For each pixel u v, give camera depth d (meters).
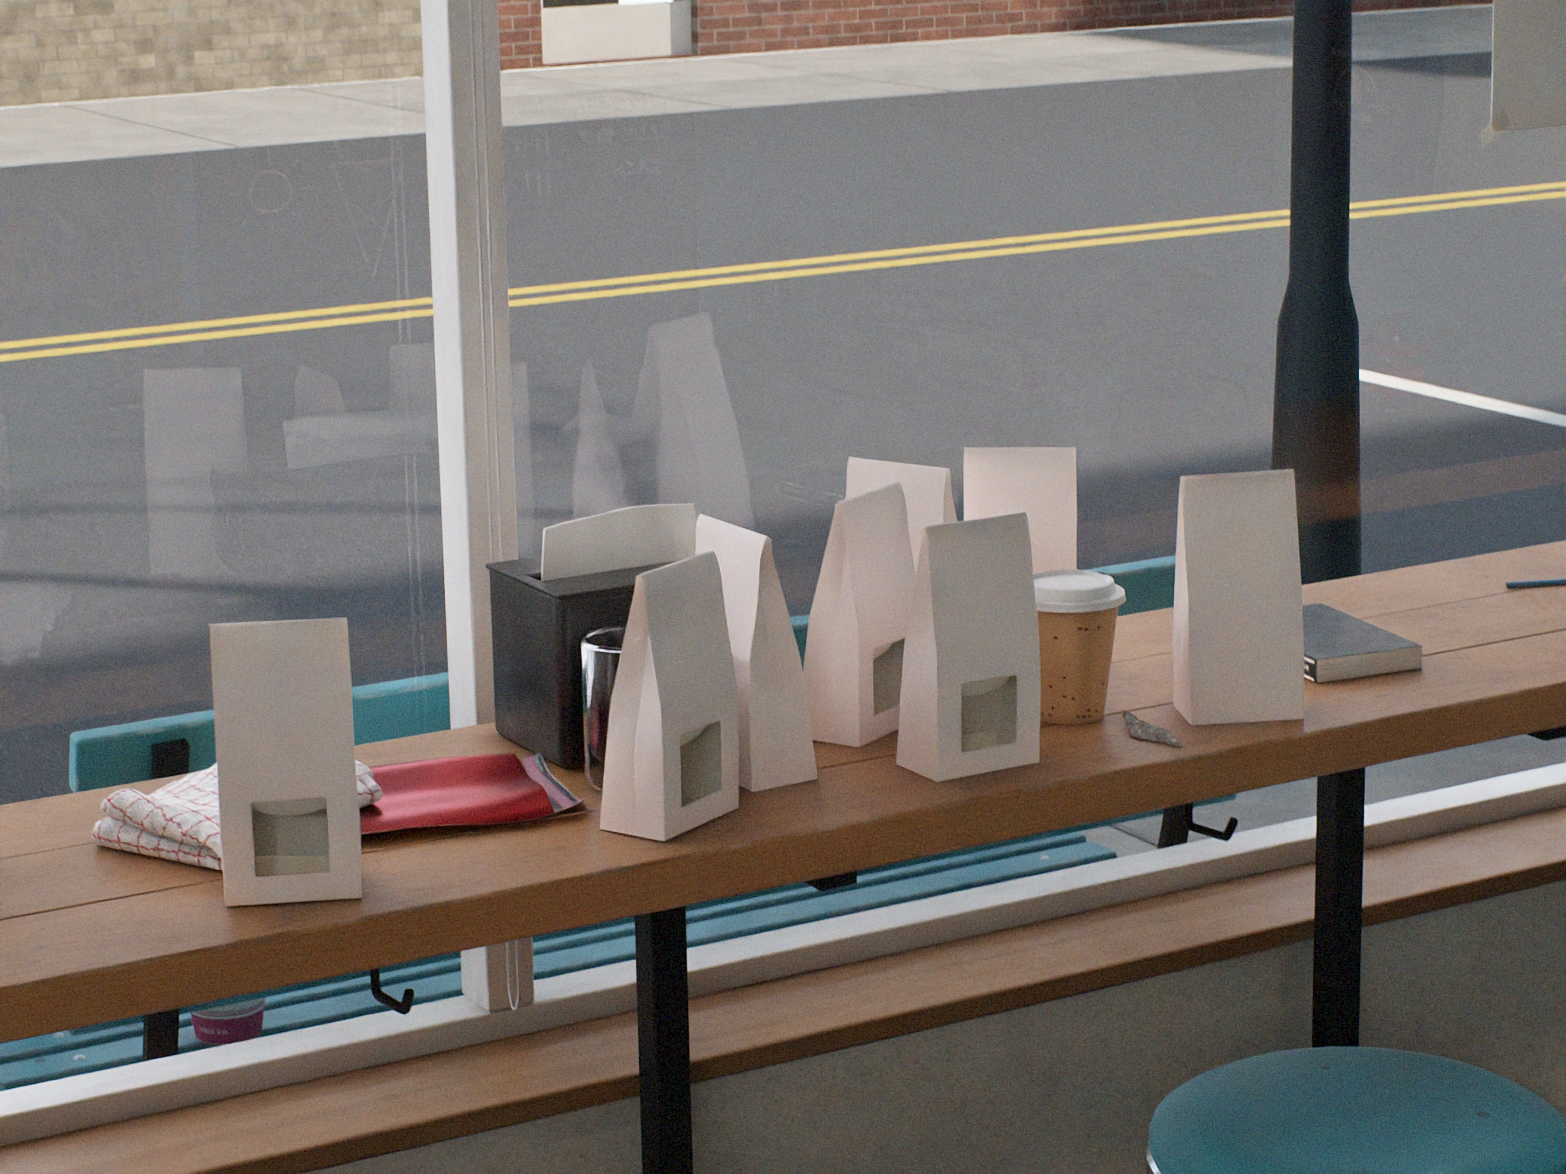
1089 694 2.977
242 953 2.480
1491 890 3.673
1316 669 3.096
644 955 3.079
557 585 2.874
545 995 3.302
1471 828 3.833
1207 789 2.900
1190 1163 2.771
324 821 2.604
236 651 2.517
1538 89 3.720
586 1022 3.302
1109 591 2.964
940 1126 3.395
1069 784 2.825
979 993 3.360
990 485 3.097
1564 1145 2.786
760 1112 3.283
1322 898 3.478
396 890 2.582
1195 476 2.969
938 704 2.808
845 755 2.905
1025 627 2.841
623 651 2.668
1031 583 2.843
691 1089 3.238
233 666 2.518
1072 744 2.924
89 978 2.424
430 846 2.684
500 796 2.750
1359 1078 2.900
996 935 3.521
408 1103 3.112
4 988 2.394
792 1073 3.293
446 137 3.076
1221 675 2.972
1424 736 3.011
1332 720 2.979
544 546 2.896
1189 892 3.640
